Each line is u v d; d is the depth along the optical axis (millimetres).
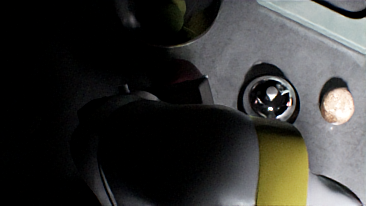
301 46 1004
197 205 439
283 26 1013
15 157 978
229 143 437
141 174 478
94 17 1029
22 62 1955
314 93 985
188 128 442
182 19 991
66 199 959
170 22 973
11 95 1931
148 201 496
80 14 1032
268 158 440
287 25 1013
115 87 999
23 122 991
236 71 998
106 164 562
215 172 432
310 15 993
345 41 985
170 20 973
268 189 435
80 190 962
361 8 1016
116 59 1010
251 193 434
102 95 997
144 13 1024
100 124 640
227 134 439
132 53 1012
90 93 998
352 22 987
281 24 1014
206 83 762
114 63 1009
